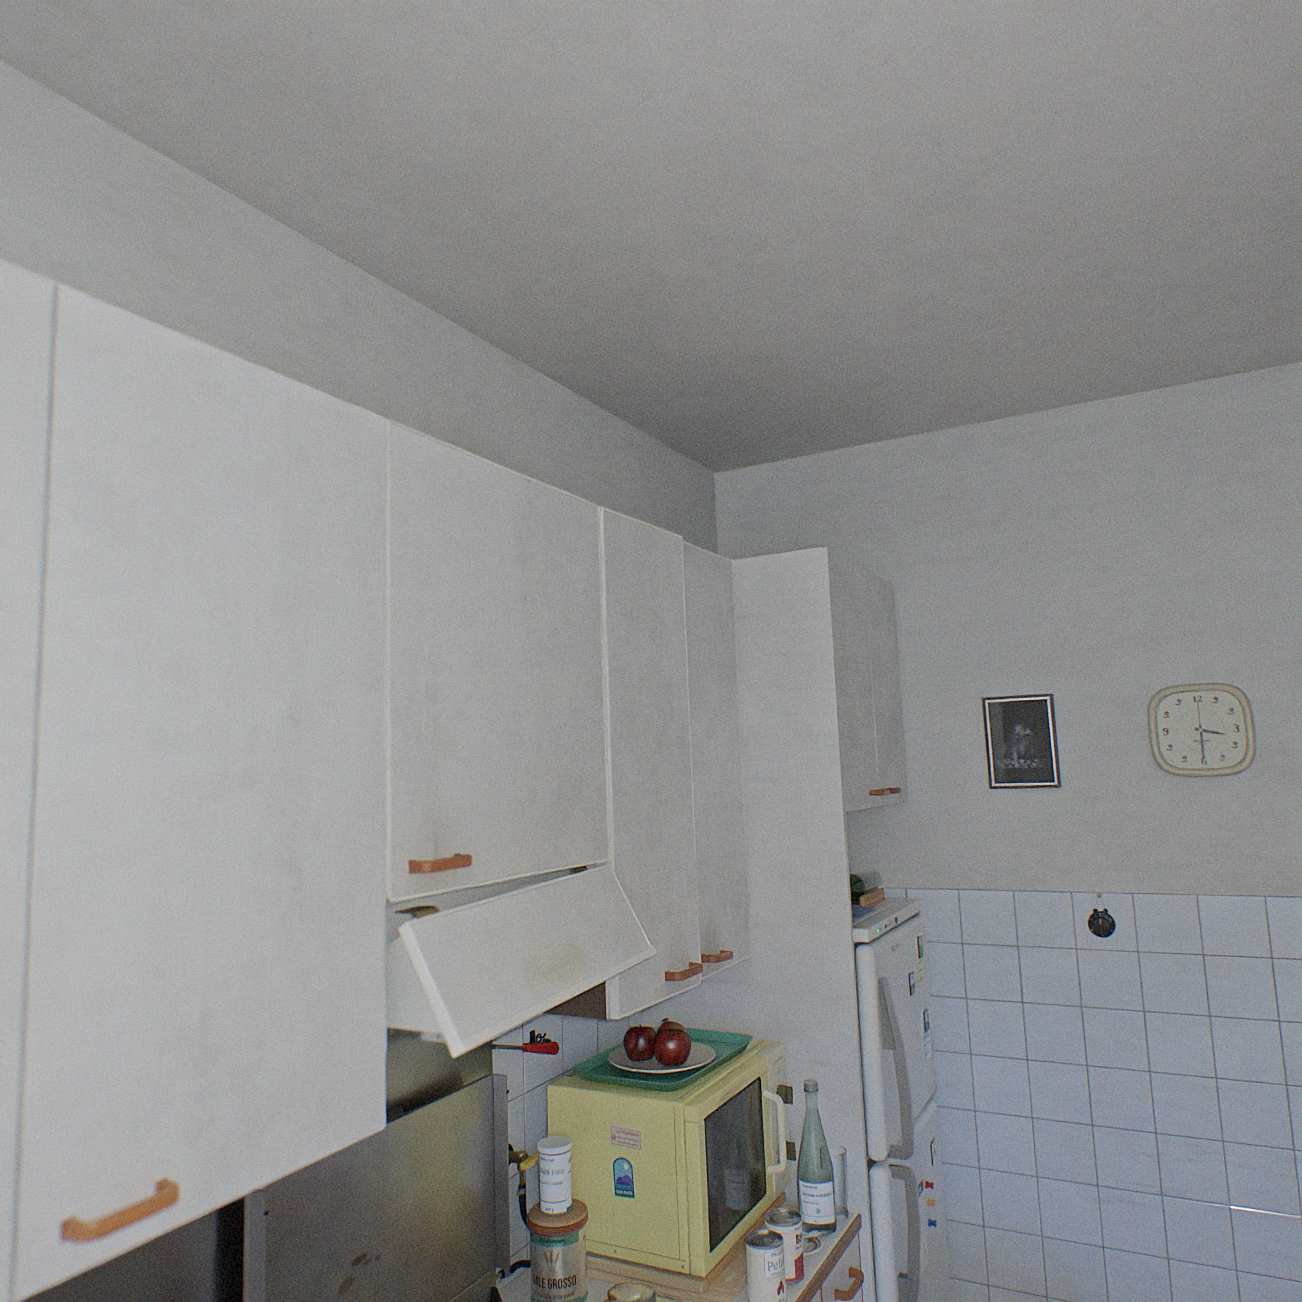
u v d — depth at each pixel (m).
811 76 1.422
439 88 1.417
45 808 0.968
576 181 1.653
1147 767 2.629
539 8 1.276
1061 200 1.765
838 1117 2.290
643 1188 1.940
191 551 1.140
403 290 1.999
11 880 0.935
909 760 2.927
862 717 2.572
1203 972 2.518
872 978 2.322
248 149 1.537
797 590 2.463
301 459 1.300
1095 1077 2.610
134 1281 1.325
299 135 1.508
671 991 2.023
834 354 2.394
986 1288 2.685
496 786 1.597
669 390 2.582
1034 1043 2.687
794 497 3.181
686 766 2.167
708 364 2.425
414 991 1.368
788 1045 2.362
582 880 1.770
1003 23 1.333
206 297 1.588
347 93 1.420
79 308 1.048
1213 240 1.925
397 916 1.465
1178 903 2.559
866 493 3.069
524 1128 2.092
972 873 2.813
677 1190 1.906
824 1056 2.319
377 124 1.490
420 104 1.449
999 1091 2.717
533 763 1.693
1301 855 2.450
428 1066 1.852
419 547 1.488
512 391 2.322
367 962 1.318
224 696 1.161
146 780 1.065
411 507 1.480
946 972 2.813
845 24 1.324
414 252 1.856
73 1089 0.967
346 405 1.381
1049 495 2.813
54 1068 0.953
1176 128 1.573
